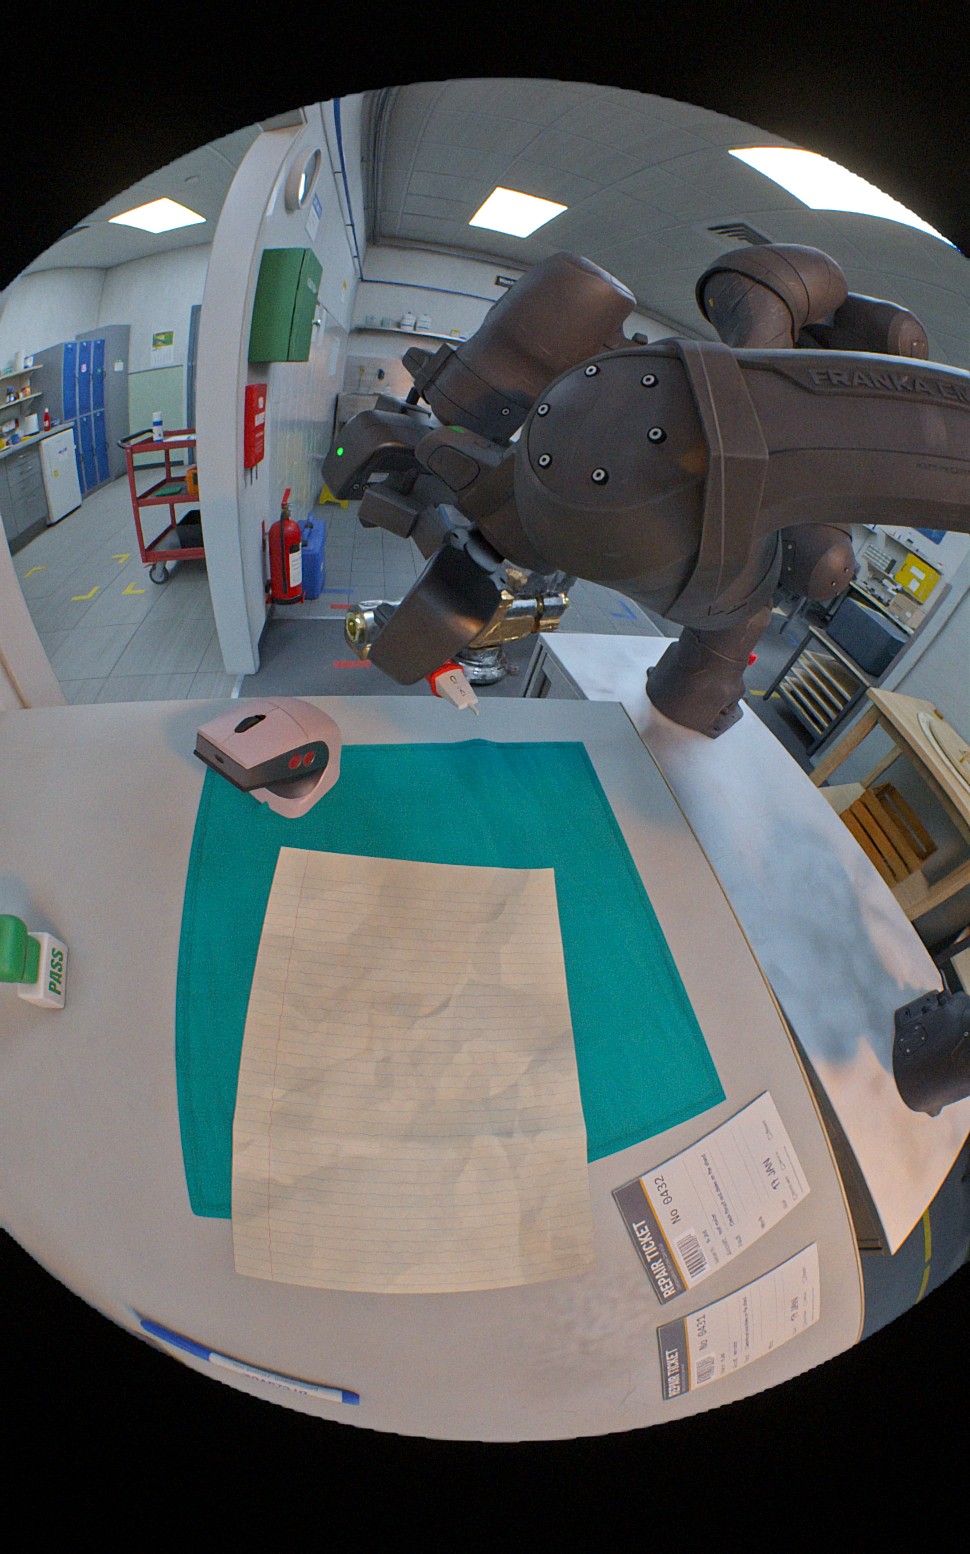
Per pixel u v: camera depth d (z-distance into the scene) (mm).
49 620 1553
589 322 211
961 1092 243
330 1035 221
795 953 435
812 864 546
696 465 103
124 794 283
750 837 553
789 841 567
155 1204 113
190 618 1802
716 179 653
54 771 271
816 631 2126
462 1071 225
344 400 3430
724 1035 270
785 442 91
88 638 1541
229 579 1309
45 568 1865
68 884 220
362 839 319
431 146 758
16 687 310
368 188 1209
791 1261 133
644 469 109
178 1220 112
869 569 3989
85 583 1831
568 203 1416
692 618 204
